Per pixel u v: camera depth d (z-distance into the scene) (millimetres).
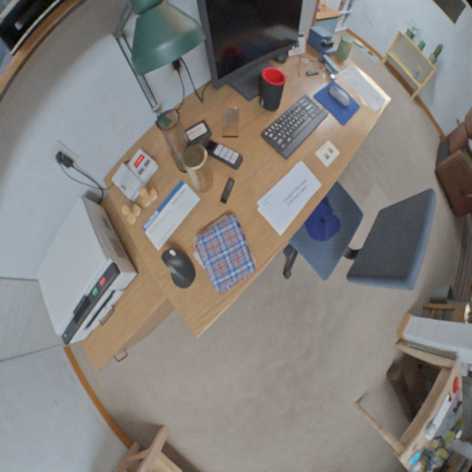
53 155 380
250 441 1025
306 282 1219
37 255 517
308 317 1177
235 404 1099
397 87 1533
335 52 674
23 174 307
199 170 451
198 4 273
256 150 594
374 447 836
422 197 401
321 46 646
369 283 512
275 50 535
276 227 544
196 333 511
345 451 895
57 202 500
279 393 1093
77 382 1049
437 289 984
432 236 1168
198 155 442
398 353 1031
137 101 529
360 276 563
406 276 339
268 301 1216
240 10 331
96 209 591
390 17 906
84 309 473
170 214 573
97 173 601
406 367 984
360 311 1147
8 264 368
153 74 492
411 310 1084
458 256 1069
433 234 1169
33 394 544
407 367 982
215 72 481
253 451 1001
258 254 538
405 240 412
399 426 831
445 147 1072
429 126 1404
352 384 1044
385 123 1413
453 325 496
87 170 549
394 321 1093
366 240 662
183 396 1127
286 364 1131
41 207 439
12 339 491
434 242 1154
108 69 357
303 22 675
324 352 1122
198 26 175
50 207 480
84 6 154
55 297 466
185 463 994
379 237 576
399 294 1128
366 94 629
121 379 1161
